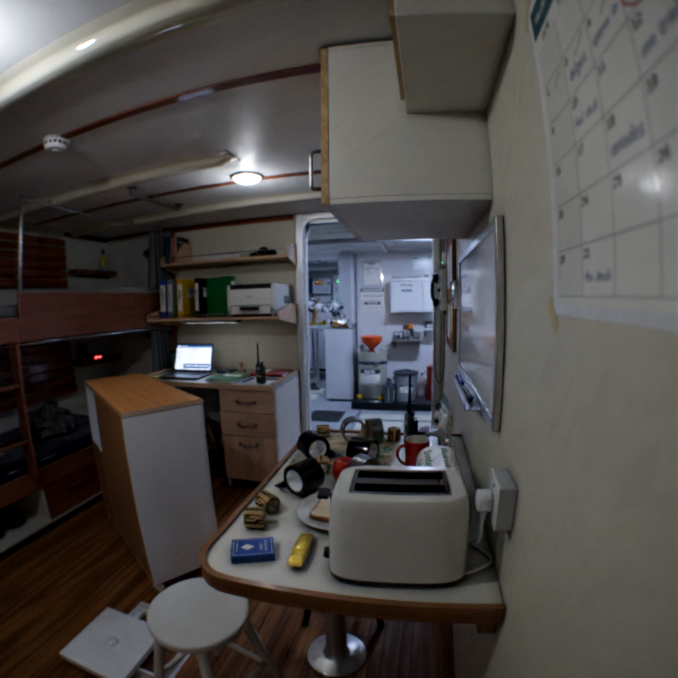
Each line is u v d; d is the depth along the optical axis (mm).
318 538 814
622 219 258
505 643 514
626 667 186
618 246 269
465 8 454
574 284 371
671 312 201
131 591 1417
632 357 254
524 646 420
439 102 755
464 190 814
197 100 1068
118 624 1135
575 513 341
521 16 420
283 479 1122
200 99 1065
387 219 1047
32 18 530
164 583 1507
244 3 622
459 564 626
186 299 2824
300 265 2832
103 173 1588
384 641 1228
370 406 4542
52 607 1204
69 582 1389
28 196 1695
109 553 1670
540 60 386
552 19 318
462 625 990
